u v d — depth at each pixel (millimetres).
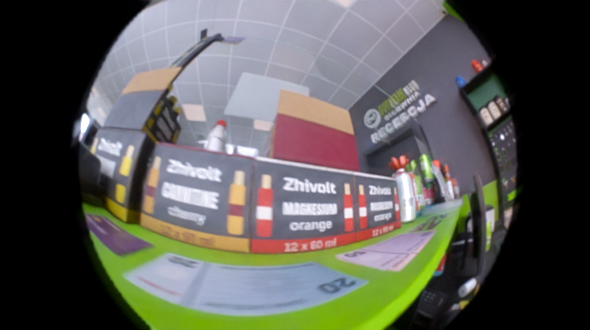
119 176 58
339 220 176
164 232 88
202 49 348
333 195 186
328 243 158
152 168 103
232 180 144
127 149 71
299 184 173
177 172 119
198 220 113
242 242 124
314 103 235
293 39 1273
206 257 81
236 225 129
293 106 213
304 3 765
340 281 60
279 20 993
